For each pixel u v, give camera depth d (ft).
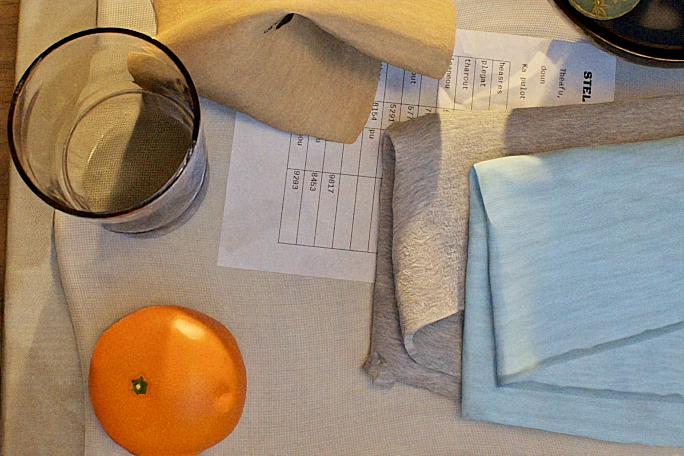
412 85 1.961
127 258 1.921
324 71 1.910
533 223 1.794
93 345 1.897
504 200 1.781
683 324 1.830
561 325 1.811
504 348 1.778
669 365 1.836
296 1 1.739
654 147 1.831
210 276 1.915
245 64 1.794
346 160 1.942
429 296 1.781
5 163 2.062
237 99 1.851
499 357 1.783
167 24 1.970
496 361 1.793
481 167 1.790
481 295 1.806
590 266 1.797
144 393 1.734
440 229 1.817
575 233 1.796
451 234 1.822
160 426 1.730
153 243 1.925
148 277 1.916
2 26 2.104
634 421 1.827
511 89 1.958
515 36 1.973
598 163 1.808
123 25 1.985
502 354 1.779
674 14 1.745
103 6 1.991
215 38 1.772
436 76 1.824
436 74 1.819
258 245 1.921
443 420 1.870
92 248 1.922
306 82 1.888
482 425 1.868
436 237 1.813
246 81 1.822
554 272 1.800
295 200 1.933
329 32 1.766
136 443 1.748
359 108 1.941
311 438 1.869
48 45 1.987
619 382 1.813
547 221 1.797
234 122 1.956
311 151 1.946
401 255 1.803
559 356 1.808
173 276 1.916
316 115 1.908
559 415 1.822
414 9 1.805
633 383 1.819
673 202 1.808
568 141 1.856
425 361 1.810
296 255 1.918
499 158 1.810
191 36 1.795
